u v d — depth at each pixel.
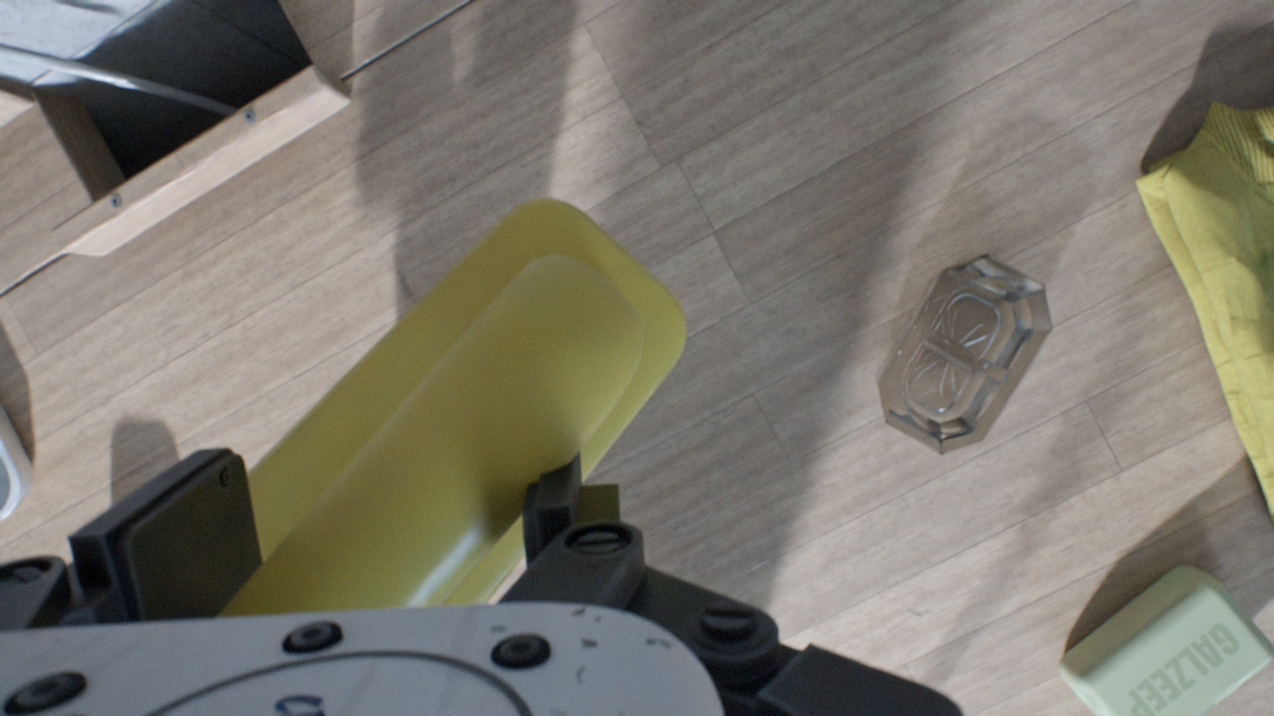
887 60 0.373
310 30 0.391
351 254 0.399
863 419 0.389
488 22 0.385
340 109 0.393
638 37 0.380
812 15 0.374
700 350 0.391
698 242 0.387
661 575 0.105
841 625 0.398
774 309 0.387
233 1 0.427
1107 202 0.372
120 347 0.412
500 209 0.392
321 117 0.388
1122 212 0.372
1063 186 0.373
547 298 0.124
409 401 0.121
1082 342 0.378
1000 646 0.393
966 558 0.391
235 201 0.401
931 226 0.378
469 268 0.161
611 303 0.132
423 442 0.118
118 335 0.412
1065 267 0.376
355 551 0.119
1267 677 0.385
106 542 0.107
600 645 0.068
